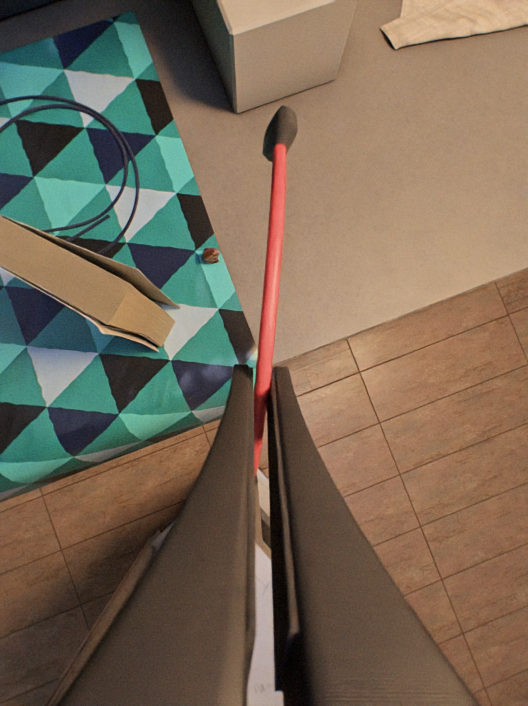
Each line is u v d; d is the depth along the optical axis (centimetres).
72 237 46.7
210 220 47.9
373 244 48.4
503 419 139.2
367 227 48.5
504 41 50.5
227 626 5.4
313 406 137.1
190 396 46.4
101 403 45.6
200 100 48.7
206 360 46.4
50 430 45.2
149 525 132.9
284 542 6.7
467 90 50.0
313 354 138.1
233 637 5.3
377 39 49.9
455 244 48.8
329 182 48.7
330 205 48.5
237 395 9.7
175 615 5.5
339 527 6.9
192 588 5.8
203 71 48.9
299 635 5.6
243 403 9.5
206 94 48.7
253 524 6.9
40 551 131.2
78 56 48.3
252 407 9.5
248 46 39.4
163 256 47.4
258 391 10.3
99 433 45.9
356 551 6.5
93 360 46.3
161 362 46.5
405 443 137.5
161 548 6.3
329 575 6.2
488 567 136.1
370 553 6.5
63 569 131.1
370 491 136.1
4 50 48.1
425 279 48.4
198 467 134.5
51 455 45.9
